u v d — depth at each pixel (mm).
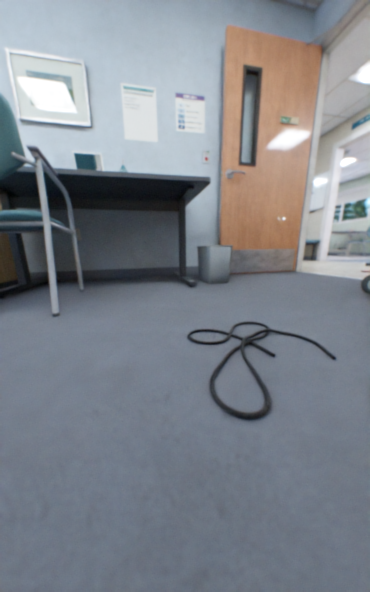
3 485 222
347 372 411
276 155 1872
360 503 200
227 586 152
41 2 1412
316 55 1740
